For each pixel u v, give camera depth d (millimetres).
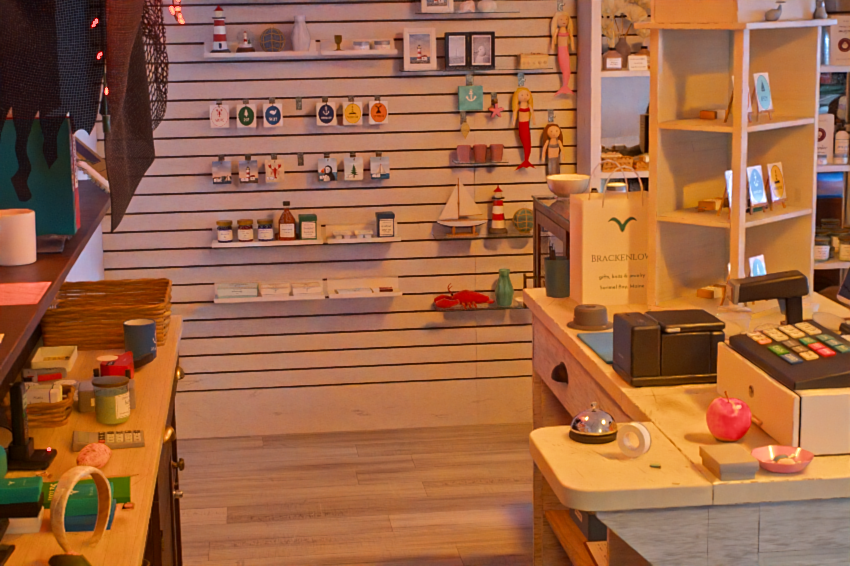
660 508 2452
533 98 6437
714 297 3751
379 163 6341
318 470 6059
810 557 2507
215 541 5287
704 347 2971
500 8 6353
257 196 6376
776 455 2497
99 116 6242
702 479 2409
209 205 6360
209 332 6457
